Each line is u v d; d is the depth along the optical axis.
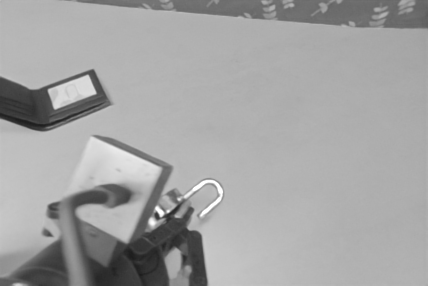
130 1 0.598
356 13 0.568
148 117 0.499
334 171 0.462
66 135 0.482
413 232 0.426
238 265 0.402
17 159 0.463
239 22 0.598
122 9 0.609
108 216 0.140
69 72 0.537
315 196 0.445
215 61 0.554
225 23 0.596
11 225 0.421
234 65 0.551
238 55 0.561
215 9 0.592
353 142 0.485
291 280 0.395
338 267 0.403
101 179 0.143
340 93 0.526
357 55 0.565
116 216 0.140
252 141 0.483
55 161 0.463
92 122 0.494
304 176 0.458
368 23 0.587
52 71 0.538
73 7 0.608
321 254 0.410
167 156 0.469
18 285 0.118
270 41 0.577
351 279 0.398
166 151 0.473
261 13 0.589
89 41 0.570
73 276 0.089
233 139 0.484
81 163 0.145
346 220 0.430
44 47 0.562
